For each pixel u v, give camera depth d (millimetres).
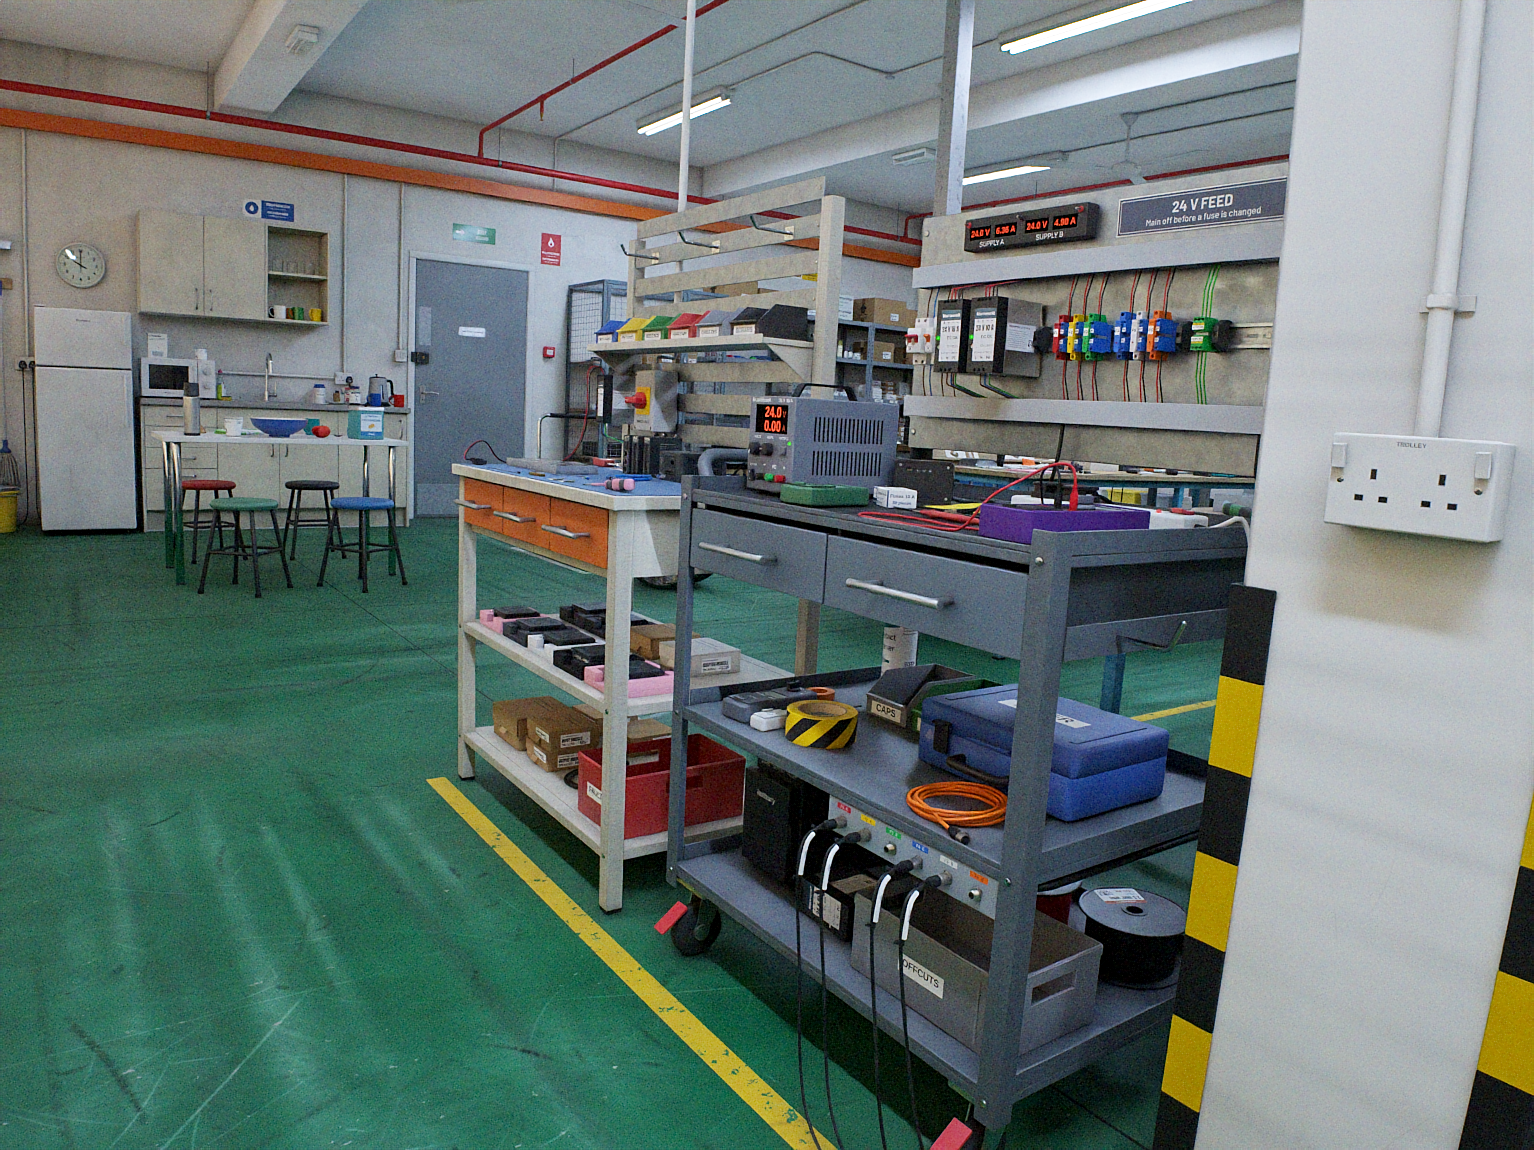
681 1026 1653
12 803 2328
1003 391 1757
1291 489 1030
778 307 2086
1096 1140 1422
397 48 6468
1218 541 1328
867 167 7934
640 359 2783
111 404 6507
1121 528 1303
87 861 2073
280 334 7623
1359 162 955
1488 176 864
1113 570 1265
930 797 1455
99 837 2189
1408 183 920
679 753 1826
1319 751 1017
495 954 1838
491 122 8175
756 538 1606
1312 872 1027
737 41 6118
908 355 10847
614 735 1955
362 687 3479
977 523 1419
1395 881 959
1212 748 1109
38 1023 1523
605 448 7163
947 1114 1468
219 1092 1409
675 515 1962
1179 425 1516
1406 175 921
